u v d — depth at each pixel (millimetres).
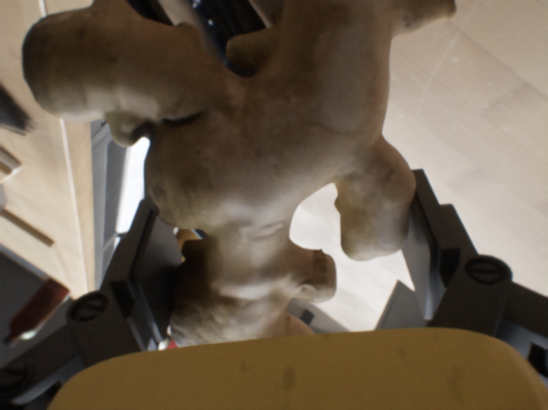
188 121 136
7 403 116
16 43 341
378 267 2467
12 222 936
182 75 127
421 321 1465
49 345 127
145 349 140
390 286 2565
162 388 97
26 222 936
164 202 138
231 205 134
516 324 114
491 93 170
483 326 108
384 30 123
